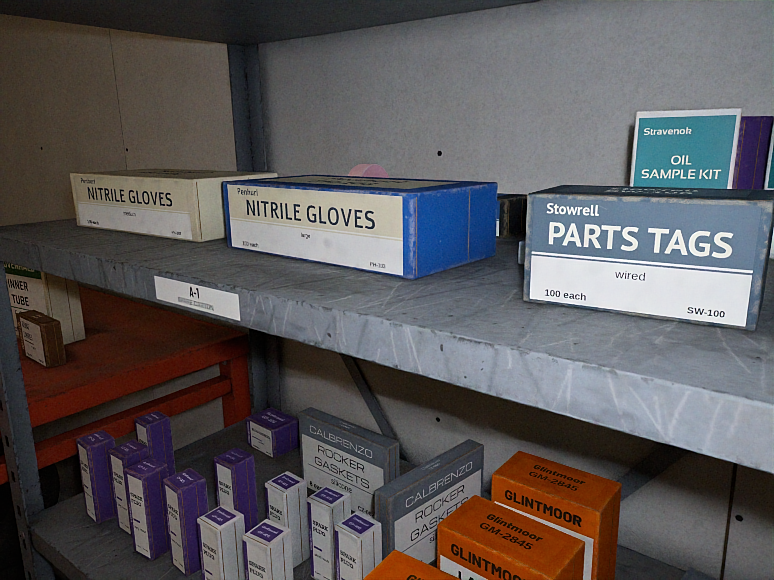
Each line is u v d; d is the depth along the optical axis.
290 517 0.736
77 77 1.419
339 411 1.094
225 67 1.098
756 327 0.337
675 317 0.357
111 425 1.010
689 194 0.357
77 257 0.602
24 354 1.091
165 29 0.869
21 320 1.066
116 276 0.562
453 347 0.342
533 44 0.745
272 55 1.020
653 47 0.665
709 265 0.341
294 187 0.534
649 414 0.281
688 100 0.655
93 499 0.838
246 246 0.595
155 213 0.681
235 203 0.593
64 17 0.781
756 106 0.619
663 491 0.757
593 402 0.297
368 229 0.487
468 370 0.339
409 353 0.363
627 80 0.688
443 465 0.746
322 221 0.519
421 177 0.884
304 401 1.149
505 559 0.579
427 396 0.960
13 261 0.700
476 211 0.520
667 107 0.668
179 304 0.506
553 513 0.678
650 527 0.777
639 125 0.481
